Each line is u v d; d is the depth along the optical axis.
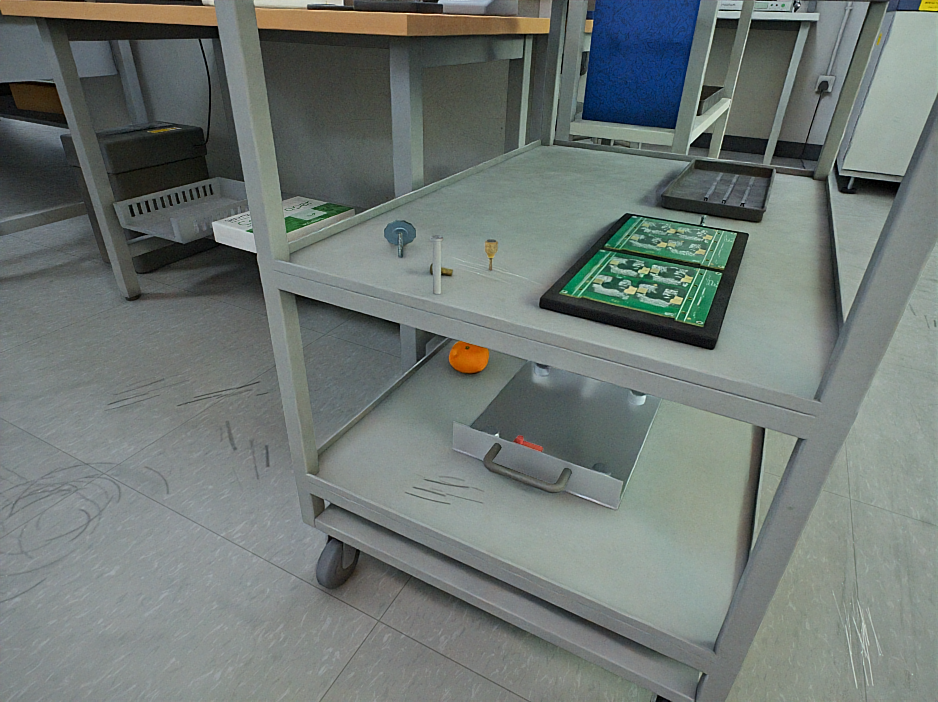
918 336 1.595
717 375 0.426
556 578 0.634
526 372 0.995
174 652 0.752
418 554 0.742
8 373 1.303
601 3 1.314
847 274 1.982
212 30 1.647
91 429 1.140
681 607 0.607
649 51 1.311
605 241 0.677
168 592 0.829
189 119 2.005
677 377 0.441
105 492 0.995
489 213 0.800
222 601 0.819
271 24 0.951
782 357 0.476
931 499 1.040
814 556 0.920
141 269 1.802
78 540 0.904
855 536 0.959
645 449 0.830
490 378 0.981
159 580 0.846
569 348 0.475
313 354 1.415
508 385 0.958
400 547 0.751
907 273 0.342
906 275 0.342
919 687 0.741
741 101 3.701
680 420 0.893
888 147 2.766
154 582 0.842
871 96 2.712
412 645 0.770
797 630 0.806
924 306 1.770
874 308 0.358
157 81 1.997
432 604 0.825
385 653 0.759
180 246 1.898
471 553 0.658
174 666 0.736
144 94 2.055
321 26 0.909
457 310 0.513
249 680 0.724
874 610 0.838
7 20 1.634
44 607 0.802
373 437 0.835
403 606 0.821
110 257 1.578
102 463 1.057
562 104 1.390
